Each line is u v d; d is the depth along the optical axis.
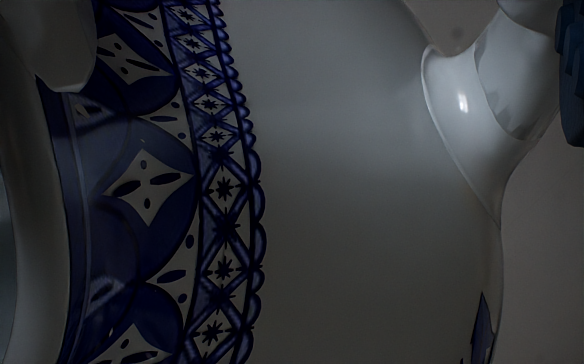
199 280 0.107
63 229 0.090
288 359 0.115
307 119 0.119
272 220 0.113
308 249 0.115
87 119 0.096
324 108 0.121
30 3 0.091
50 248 0.089
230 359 0.111
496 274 0.135
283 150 0.115
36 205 0.089
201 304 0.108
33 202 0.089
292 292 0.114
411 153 0.127
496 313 0.136
